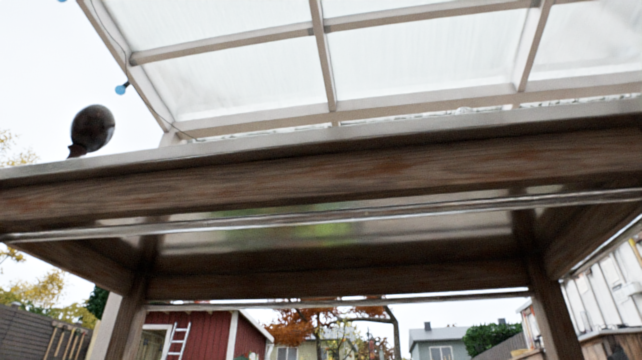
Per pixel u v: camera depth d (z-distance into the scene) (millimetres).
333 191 460
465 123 451
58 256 728
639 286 2359
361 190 453
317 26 1646
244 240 763
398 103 1998
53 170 549
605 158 415
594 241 589
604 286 2775
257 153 500
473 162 446
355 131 477
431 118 466
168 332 8096
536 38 1640
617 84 1806
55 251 722
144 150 533
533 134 454
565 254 689
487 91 1932
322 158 493
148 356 9145
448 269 857
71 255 762
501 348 5444
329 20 1708
